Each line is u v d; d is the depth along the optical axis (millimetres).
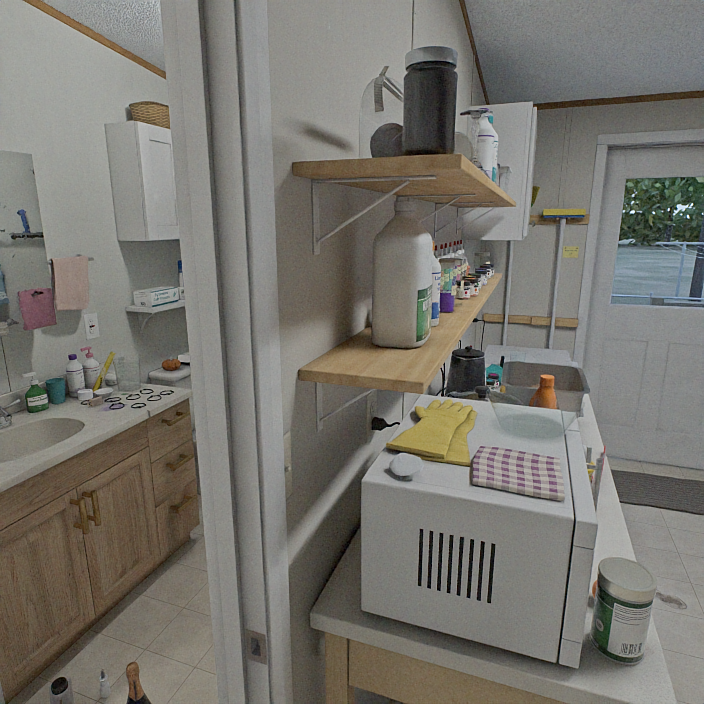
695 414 3217
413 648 845
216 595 812
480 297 1599
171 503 2323
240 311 671
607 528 1150
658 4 1935
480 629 814
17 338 2092
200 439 748
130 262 2641
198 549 2510
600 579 803
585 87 2767
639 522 2722
